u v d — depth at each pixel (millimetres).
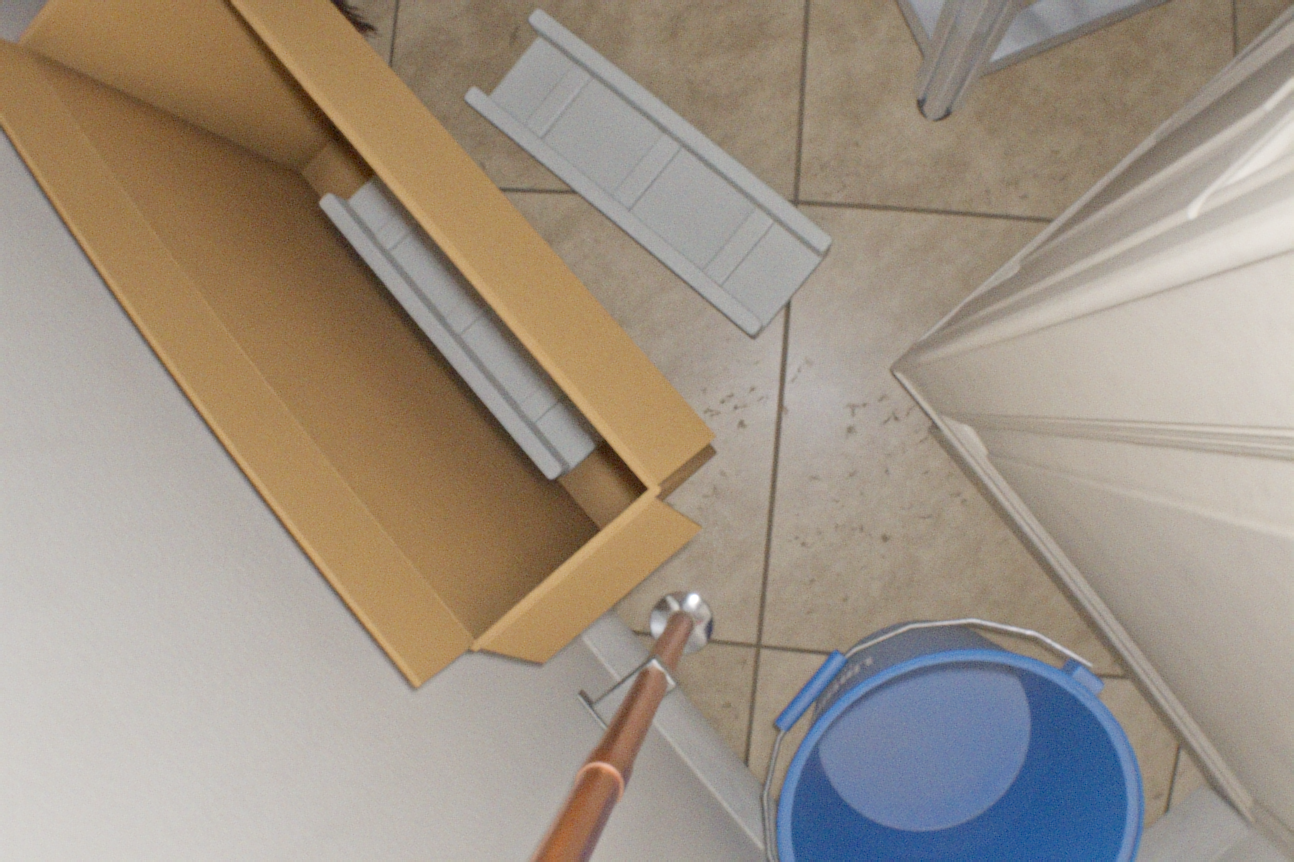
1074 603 863
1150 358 276
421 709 566
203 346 542
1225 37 862
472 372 923
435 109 1009
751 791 919
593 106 948
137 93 739
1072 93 893
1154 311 247
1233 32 862
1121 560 528
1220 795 850
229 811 375
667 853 696
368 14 1021
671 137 923
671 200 936
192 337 539
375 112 579
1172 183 323
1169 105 875
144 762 355
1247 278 187
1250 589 331
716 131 957
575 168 908
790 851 714
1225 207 197
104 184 574
